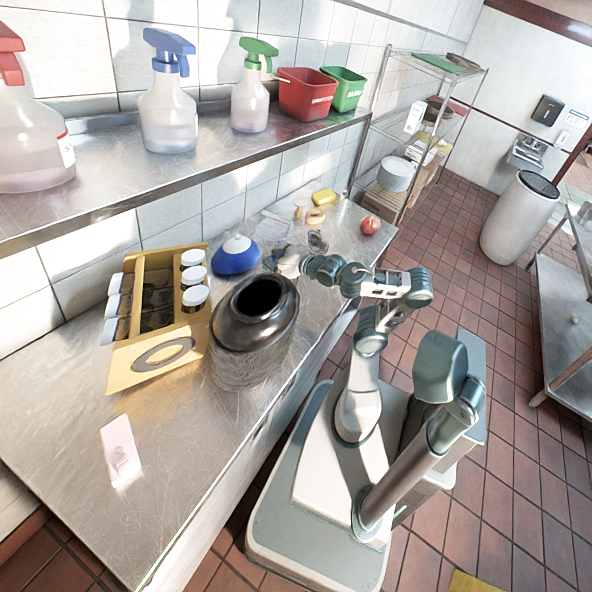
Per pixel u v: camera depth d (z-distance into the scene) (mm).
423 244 2524
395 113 2136
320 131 857
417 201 3081
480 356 709
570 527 1271
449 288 2199
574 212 2315
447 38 2515
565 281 2428
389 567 1006
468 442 563
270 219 1107
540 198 2304
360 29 1201
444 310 2010
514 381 1756
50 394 550
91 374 592
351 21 1118
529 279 2641
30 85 440
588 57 3045
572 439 1587
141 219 701
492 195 3882
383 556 884
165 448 545
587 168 7226
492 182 3908
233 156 607
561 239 3524
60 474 481
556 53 3135
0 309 531
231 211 984
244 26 719
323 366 1454
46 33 432
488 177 3904
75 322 651
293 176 1243
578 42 3031
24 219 357
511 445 1460
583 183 5952
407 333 1767
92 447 516
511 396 1668
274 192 1167
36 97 452
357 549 878
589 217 2087
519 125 3529
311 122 880
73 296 638
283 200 1224
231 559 910
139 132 565
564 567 1159
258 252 936
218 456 560
